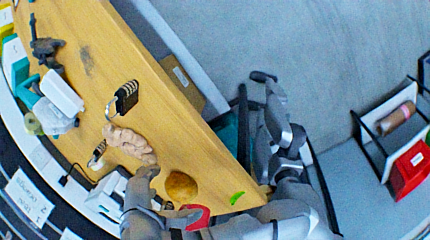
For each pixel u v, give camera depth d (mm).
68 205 462
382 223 545
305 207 177
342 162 1171
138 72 270
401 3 406
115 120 344
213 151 348
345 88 1027
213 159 362
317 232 173
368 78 922
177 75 841
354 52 855
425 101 632
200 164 378
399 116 749
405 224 367
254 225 155
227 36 1001
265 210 201
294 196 392
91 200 367
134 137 332
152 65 269
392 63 765
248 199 438
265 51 1017
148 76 272
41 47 197
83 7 198
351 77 966
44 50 199
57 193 441
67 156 519
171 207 499
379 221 576
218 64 1121
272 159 600
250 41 996
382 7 549
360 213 745
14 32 206
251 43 1003
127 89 247
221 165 369
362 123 943
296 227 154
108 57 258
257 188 430
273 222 153
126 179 427
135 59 256
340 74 980
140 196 199
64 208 415
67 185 452
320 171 891
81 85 303
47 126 270
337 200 969
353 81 978
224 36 1004
